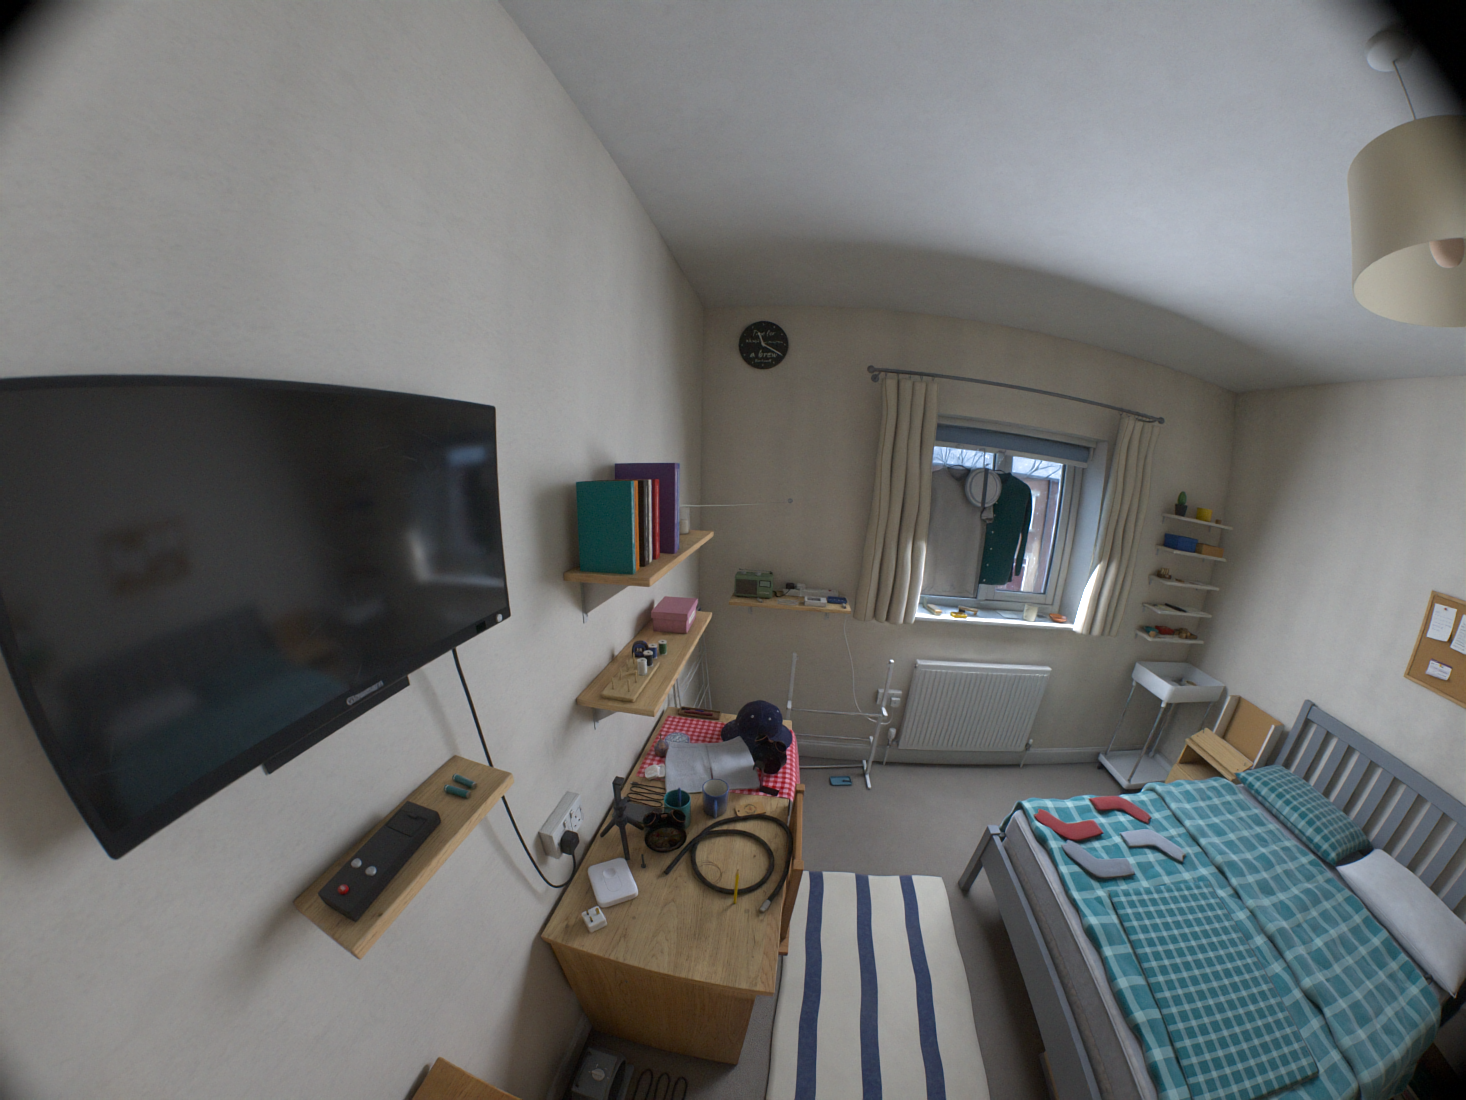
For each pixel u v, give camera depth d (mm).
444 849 390
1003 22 248
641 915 825
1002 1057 725
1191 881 710
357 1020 283
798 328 1864
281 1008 198
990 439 1897
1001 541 2008
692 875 950
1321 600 832
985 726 2163
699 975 682
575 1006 898
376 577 355
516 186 504
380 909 292
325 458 280
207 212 131
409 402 366
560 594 879
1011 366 1676
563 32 365
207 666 185
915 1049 835
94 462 94
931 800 2045
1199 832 846
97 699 100
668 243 1262
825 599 2034
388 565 369
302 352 275
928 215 924
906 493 1862
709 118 638
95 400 86
